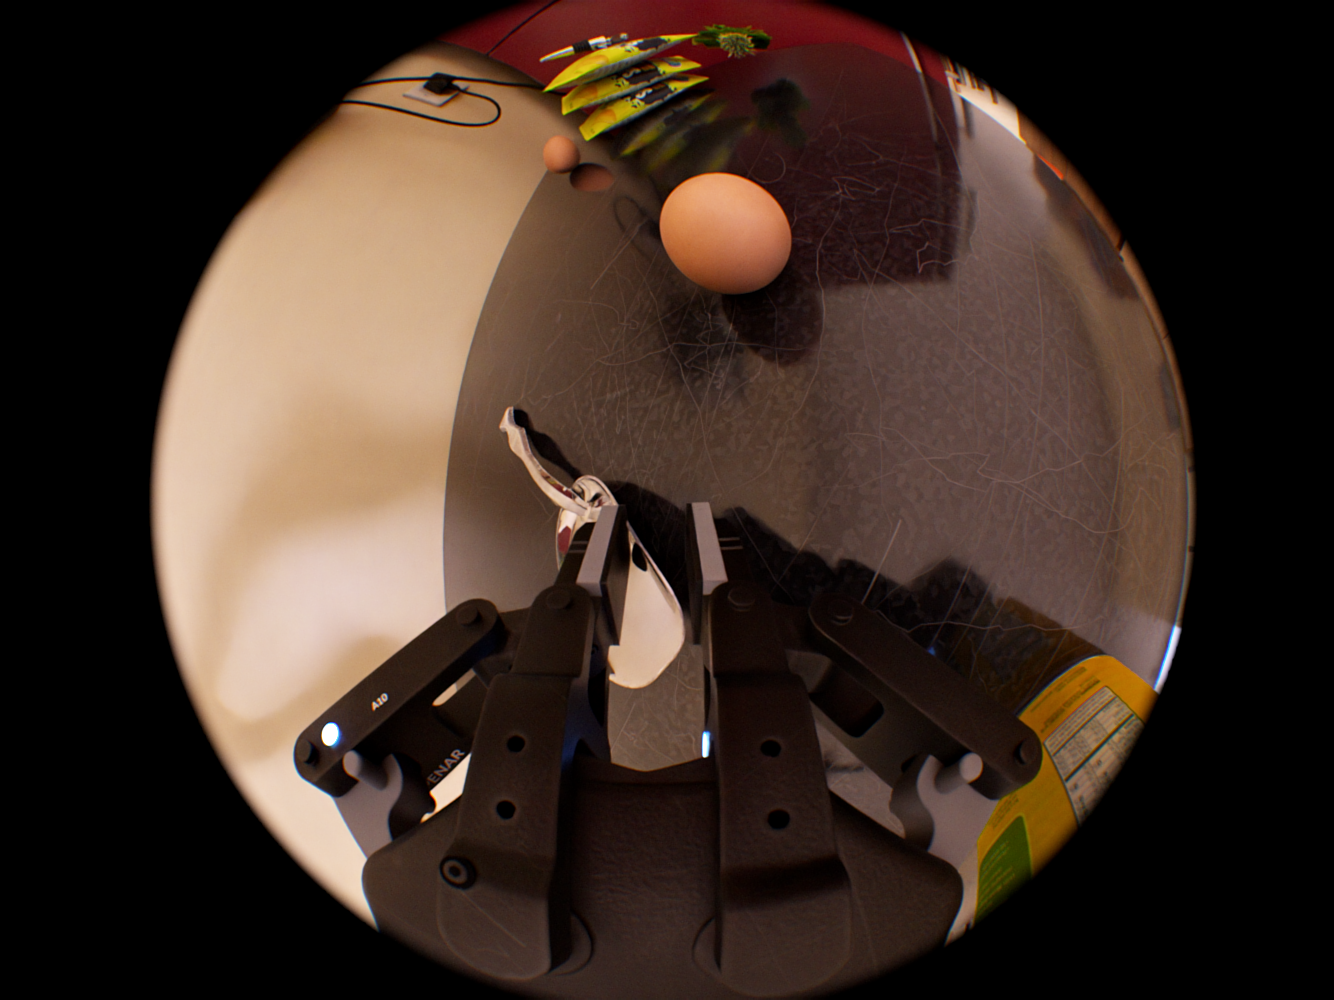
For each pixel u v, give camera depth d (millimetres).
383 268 171
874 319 80
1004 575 55
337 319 147
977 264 54
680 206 61
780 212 66
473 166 201
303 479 146
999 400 57
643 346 132
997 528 58
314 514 157
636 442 130
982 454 61
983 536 61
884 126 57
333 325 146
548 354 177
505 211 271
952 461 67
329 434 166
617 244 153
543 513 164
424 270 213
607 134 209
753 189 58
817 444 91
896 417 77
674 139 140
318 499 160
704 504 93
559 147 185
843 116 68
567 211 204
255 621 84
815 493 90
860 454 83
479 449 223
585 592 60
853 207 79
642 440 128
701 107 129
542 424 171
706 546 74
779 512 96
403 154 110
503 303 240
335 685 148
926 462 72
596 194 181
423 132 108
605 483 138
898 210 68
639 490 128
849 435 85
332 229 96
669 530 118
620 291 145
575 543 84
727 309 110
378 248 156
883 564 77
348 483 187
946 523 68
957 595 64
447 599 261
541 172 292
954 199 51
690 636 110
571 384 159
